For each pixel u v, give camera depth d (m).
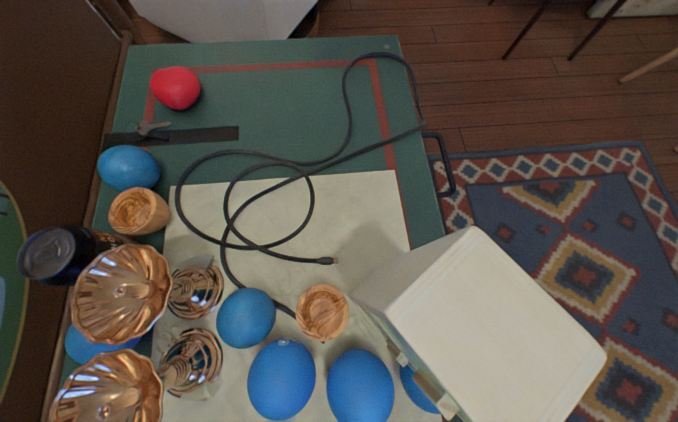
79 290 0.194
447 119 1.048
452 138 1.020
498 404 0.096
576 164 0.996
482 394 0.097
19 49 0.334
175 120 0.375
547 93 1.110
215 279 0.299
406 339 0.103
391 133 0.382
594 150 1.020
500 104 1.082
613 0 1.181
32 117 0.343
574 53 1.141
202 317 0.292
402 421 0.267
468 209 0.921
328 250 0.321
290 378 0.219
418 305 0.107
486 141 1.021
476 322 0.105
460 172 0.968
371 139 0.376
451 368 0.100
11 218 0.310
